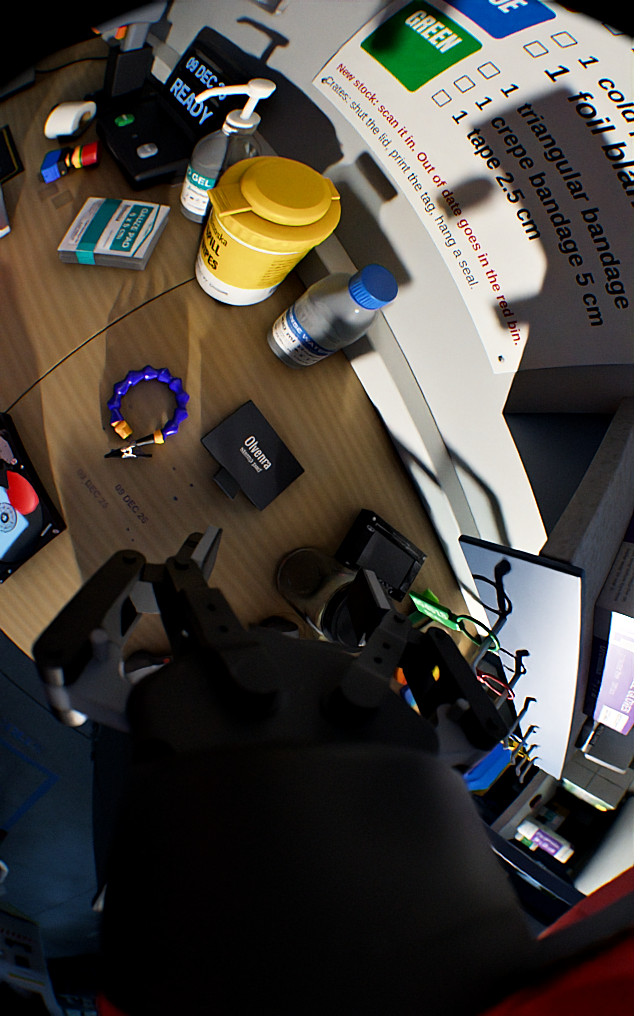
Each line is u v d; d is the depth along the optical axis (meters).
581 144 0.066
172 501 0.327
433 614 0.243
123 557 0.093
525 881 1.428
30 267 0.156
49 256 0.165
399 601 0.501
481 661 0.849
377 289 0.213
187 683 0.066
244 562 0.387
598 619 0.180
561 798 1.814
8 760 0.718
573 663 0.168
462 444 0.413
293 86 0.107
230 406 0.337
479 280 0.225
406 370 0.377
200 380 0.312
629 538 0.188
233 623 0.084
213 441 0.321
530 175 0.114
